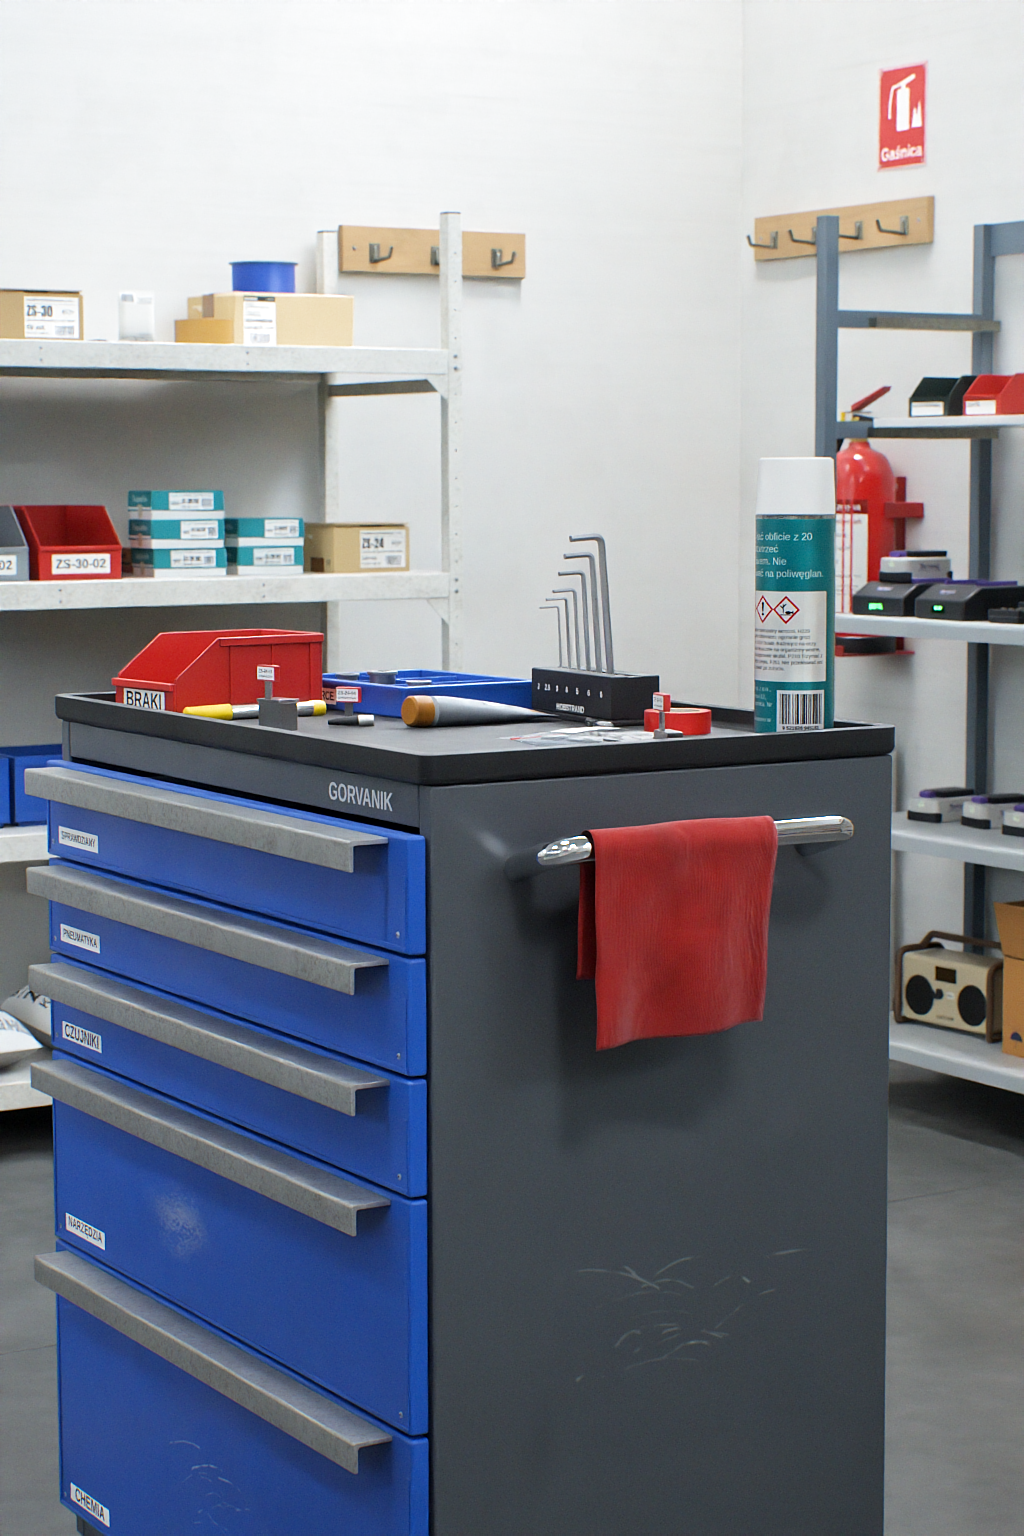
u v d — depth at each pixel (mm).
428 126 5705
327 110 5586
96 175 5348
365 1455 2266
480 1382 2224
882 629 5137
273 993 2356
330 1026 2275
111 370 5361
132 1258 2630
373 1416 2260
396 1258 2204
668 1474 2327
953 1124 5155
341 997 2256
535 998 2219
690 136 6034
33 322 4864
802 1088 2365
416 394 5744
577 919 2233
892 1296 4082
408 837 2155
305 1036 2310
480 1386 2224
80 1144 2718
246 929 2333
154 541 5013
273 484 5595
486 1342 2223
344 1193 2226
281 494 5606
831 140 5848
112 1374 2684
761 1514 2381
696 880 2198
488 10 5754
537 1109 2229
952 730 5633
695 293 6076
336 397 5577
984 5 5437
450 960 2176
